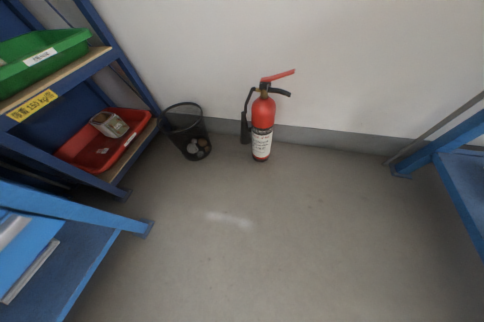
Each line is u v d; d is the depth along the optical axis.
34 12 0.698
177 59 0.703
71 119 0.925
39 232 0.389
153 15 0.580
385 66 0.521
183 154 1.007
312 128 0.827
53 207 0.406
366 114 0.680
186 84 0.807
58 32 0.656
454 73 0.489
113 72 0.874
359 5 0.424
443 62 0.474
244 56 0.615
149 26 0.616
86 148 0.931
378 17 0.433
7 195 0.331
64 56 0.571
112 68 0.801
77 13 0.650
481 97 0.464
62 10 0.657
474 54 0.443
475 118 0.506
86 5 0.572
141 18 0.600
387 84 0.563
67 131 0.918
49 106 0.828
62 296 0.496
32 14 0.709
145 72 0.813
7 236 0.325
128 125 1.018
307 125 0.819
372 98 0.617
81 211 0.471
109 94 1.052
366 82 0.576
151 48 0.692
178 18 0.566
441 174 0.584
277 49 0.564
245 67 0.650
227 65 0.664
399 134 0.718
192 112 0.897
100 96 1.007
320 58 0.552
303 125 0.826
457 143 0.566
